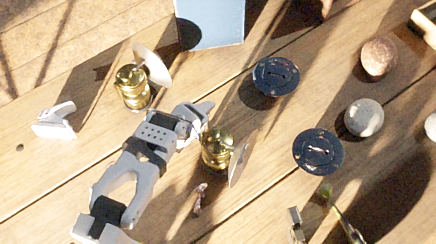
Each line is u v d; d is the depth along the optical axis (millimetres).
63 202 736
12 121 818
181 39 850
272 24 916
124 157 516
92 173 761
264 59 830
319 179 743
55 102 836
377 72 820
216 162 718
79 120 814
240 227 706
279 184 741
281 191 734
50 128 768
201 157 770
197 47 879
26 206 739
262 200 728
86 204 733
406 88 839
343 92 828
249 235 700
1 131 808
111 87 849
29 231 713
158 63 752
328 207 718
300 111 810
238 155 652
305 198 727
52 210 730
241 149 653
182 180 749
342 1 926
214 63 870
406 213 710
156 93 839
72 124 811
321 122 797
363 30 900
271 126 796
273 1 948
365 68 835
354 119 766
